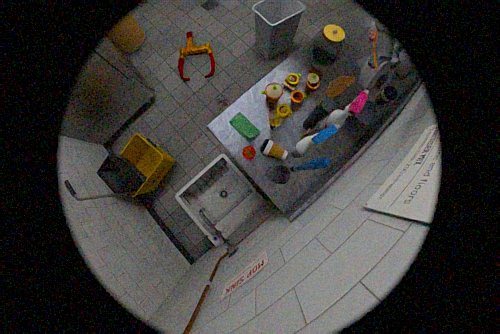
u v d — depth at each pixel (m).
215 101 1.713
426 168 0.258
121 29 1.465
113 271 0.821
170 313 0.651
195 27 1.819
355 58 0.754
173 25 1.838
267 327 0.253
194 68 1.762
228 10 1.827
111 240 0.972
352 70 0.748
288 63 0.762
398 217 0.248
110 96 1.259
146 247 1.193
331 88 0.728
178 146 1.683
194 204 1.480
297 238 0.472
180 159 1.669
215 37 1.792
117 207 1.228
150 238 1.300
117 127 1.577
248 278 0.458
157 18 1.866
